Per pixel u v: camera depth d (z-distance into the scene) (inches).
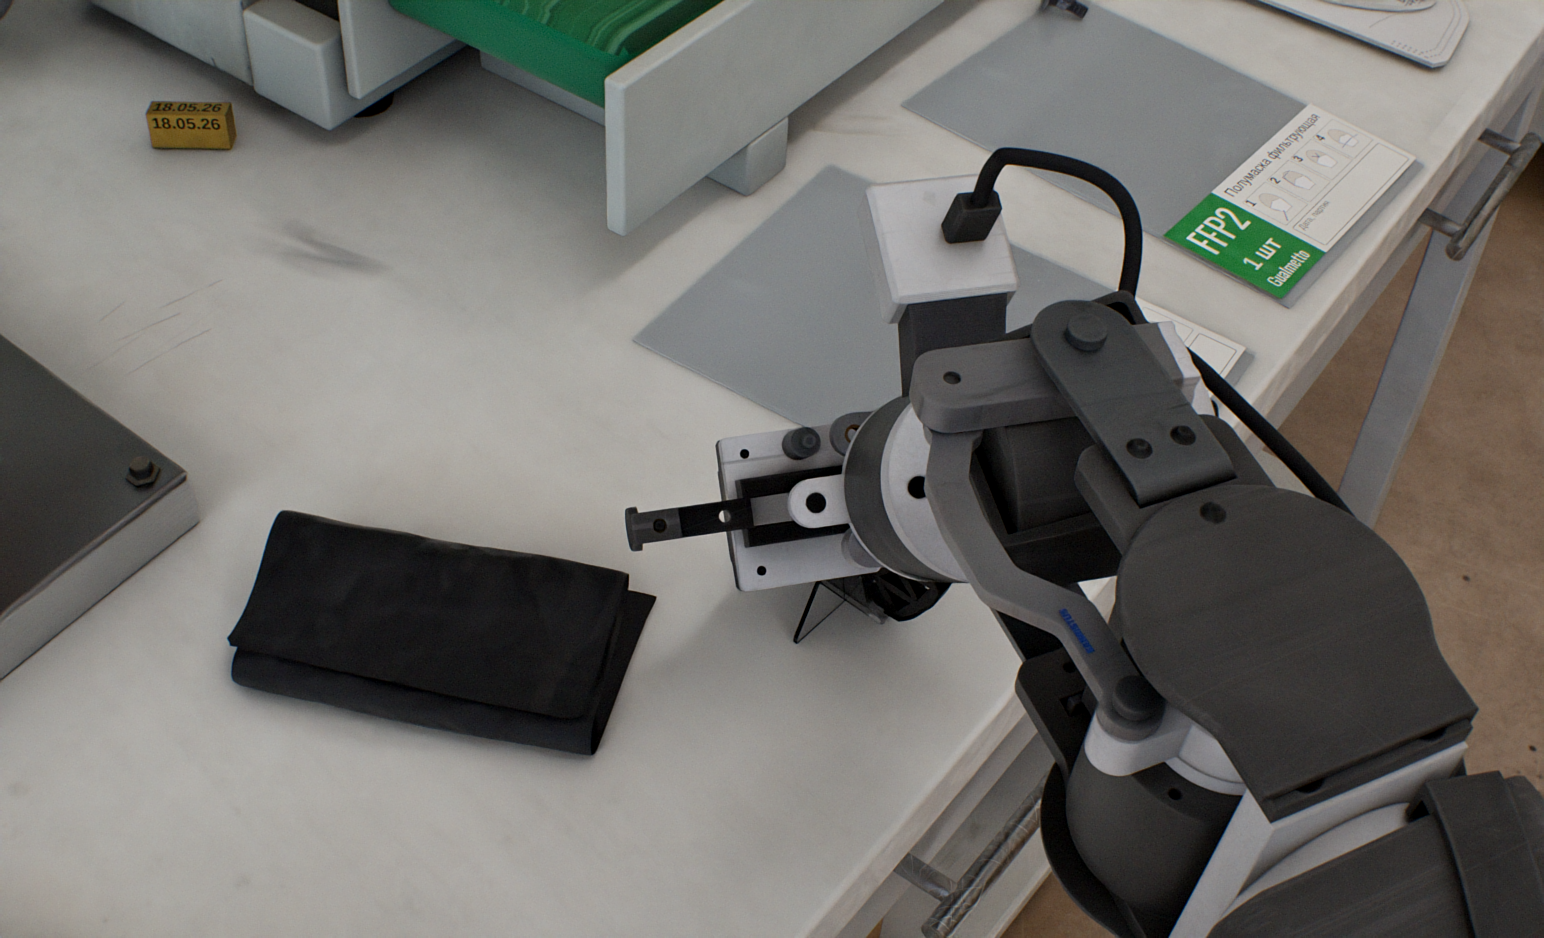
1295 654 13.66
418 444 27.96
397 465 27.64
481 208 31.90
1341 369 79.56
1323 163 33.68
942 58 35.62
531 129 33.53
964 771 25.05
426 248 31.12
